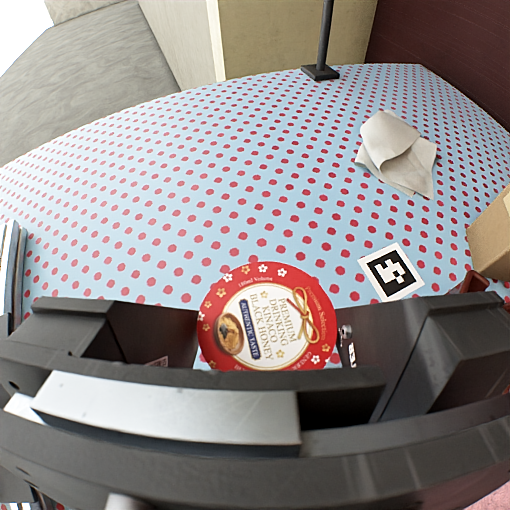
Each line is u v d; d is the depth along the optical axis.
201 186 0.319
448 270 0.261
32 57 3.460
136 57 2.464
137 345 0.067
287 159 0.339
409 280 0.256
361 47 0.707
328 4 0.331
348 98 0.421
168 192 0.316
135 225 0.294
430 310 0.052
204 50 0.763
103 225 0.295
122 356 0.059
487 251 0.236
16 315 0.230
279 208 0.300
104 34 3.350
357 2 0.557
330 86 0.442
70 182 0.335
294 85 0.441
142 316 0.071
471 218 0.295
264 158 0.340
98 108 1.902
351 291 0.253
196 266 0.268
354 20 0.611
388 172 0.321
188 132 0.373
